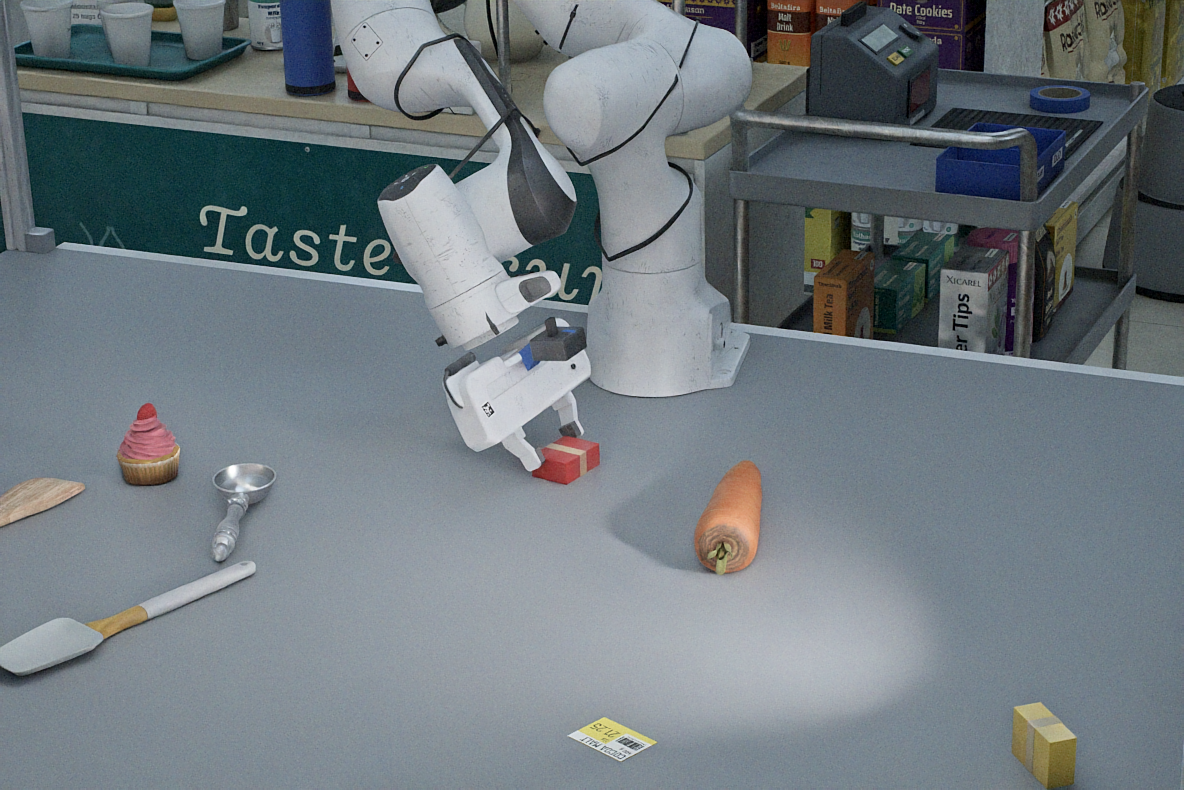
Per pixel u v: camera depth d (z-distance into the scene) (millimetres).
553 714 2128
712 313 2800
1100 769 2019
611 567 2387
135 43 3989
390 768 2053
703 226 3608
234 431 2726
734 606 2304
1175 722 2085
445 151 3739
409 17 2711
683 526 2468
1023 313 3378
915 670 2181
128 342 2991
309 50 3812
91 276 3219
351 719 2130
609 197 2718
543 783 2024
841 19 3686
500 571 2387
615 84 2622
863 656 2208
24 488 2563
